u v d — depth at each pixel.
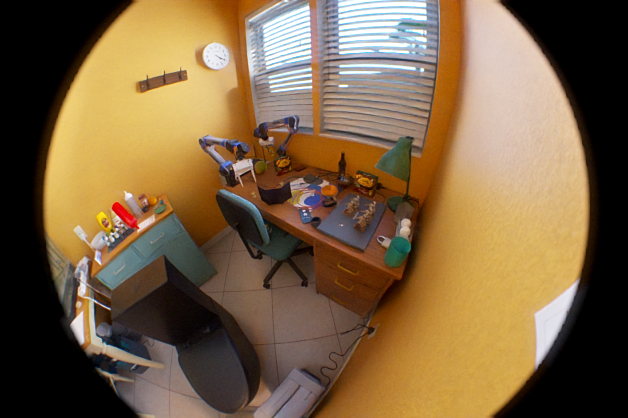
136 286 0.360
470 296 0.145
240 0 0.654
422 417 0.064
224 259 1.437
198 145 1.138
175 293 0.454
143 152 0.756
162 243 0.791
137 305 0.318
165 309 0.425
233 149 0.870
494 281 0.110
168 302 0.433
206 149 0.933
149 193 0.887
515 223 0.103
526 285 0.060
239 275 1.307
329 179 1.091
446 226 0.368
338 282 0.853
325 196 0.940
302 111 1.154
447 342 0.136
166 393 0.374
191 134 1.047
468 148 0.320
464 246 0.226
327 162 1.234
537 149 0.070
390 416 0.106
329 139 1.110
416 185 0.911
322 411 0.369
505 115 0.136
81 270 0.294
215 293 1.145
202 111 1.043
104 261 0.427
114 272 0.481
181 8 0.395
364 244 0.631
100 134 0.416
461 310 0.149
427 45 0.460
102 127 0.413
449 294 0.207
